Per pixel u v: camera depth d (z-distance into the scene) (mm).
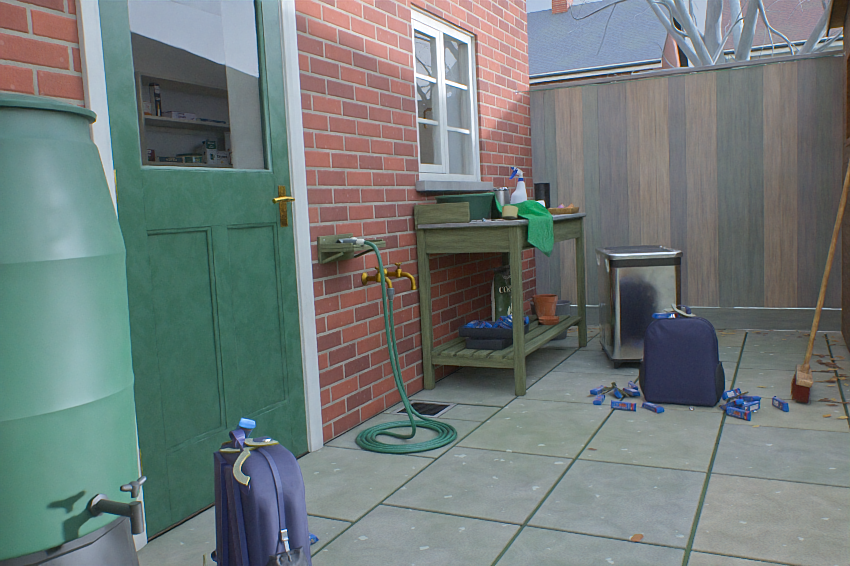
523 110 5387
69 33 1971
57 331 1336
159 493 2252
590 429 3065
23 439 1308
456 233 3705
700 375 3279
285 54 2807
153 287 2249
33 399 1313
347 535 2181
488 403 3543
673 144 5154
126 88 2142
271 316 2765
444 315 4134
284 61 2811
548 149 5548
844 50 4437
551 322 4466
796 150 4839
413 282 3449
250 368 2656
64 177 1364
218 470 1781
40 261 1305
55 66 1933
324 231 3060
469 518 2257
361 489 2533
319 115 3029
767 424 3015
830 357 4148
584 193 5459
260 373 2706
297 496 1694
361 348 3325
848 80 4177
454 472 2649
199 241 2426
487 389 3811
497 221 3603
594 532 2117
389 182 3563
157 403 2245
